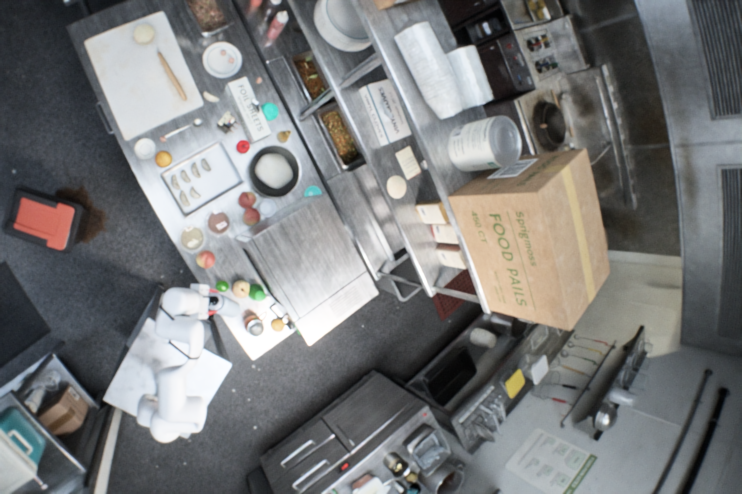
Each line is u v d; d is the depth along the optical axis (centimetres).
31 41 150.2
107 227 193.2
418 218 147.0
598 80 268.8
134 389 133.8
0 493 82.2
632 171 296.1
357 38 115.7
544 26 264.8
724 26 107.2
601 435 206.6
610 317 299.7
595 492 174.0
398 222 142.2
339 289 149.0
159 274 213.3
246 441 251.3
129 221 200.5
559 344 304.5
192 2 126.4
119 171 194.0
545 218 82.8
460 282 350.6
